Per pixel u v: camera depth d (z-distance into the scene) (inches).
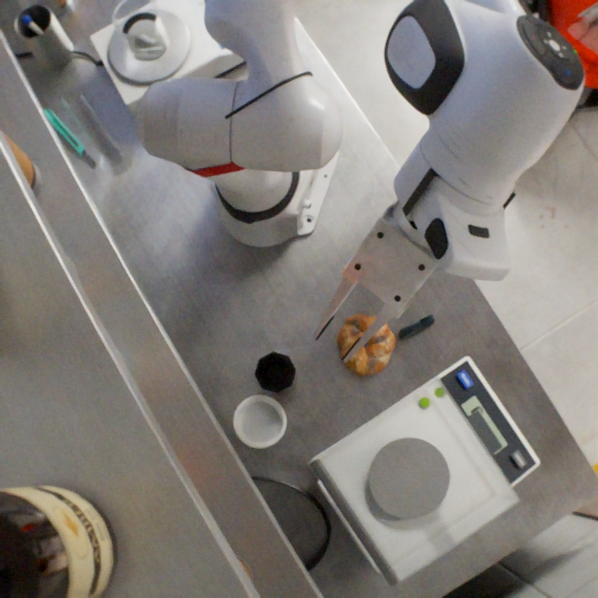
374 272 28.74
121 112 54.26
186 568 19.76
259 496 32.82
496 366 49.99
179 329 51.36
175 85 38.29
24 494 16.77
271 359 45.49
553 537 58.46
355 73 91.88
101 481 20.25
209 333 51.22
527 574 53.15
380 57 92.11
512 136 23.71
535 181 88.58
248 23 36.94
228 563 19.74
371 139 53.03
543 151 24.67
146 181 53.25
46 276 21.29
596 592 41.15
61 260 21.39
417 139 90.08
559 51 23.27
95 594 18.33
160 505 20.07
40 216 21.86
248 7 36.85
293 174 47.06
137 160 53.55
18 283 21.30
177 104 37.74
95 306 34.46
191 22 52.32
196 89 37.98
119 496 20.16
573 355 84.93
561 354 85.02
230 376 50.67
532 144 23.97
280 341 50.92
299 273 51.64
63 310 21.10
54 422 20.58
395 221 27.83
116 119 54.18
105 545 18.74
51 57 53.40
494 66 23.27
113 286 34.58
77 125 54.25
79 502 18.93
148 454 20.32
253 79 37.58
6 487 20.32
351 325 49.97
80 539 17.22
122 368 21.04
